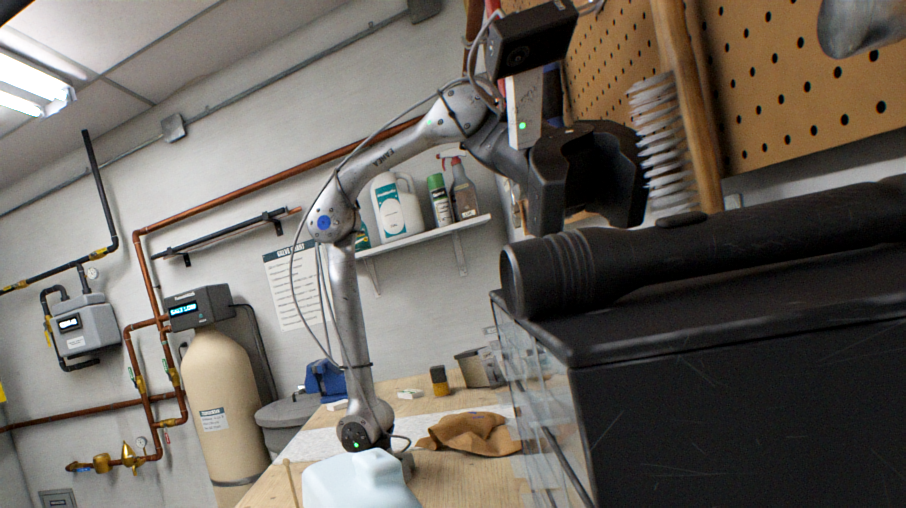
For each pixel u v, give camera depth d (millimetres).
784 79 302
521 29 470
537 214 482
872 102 248
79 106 2235
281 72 2117
